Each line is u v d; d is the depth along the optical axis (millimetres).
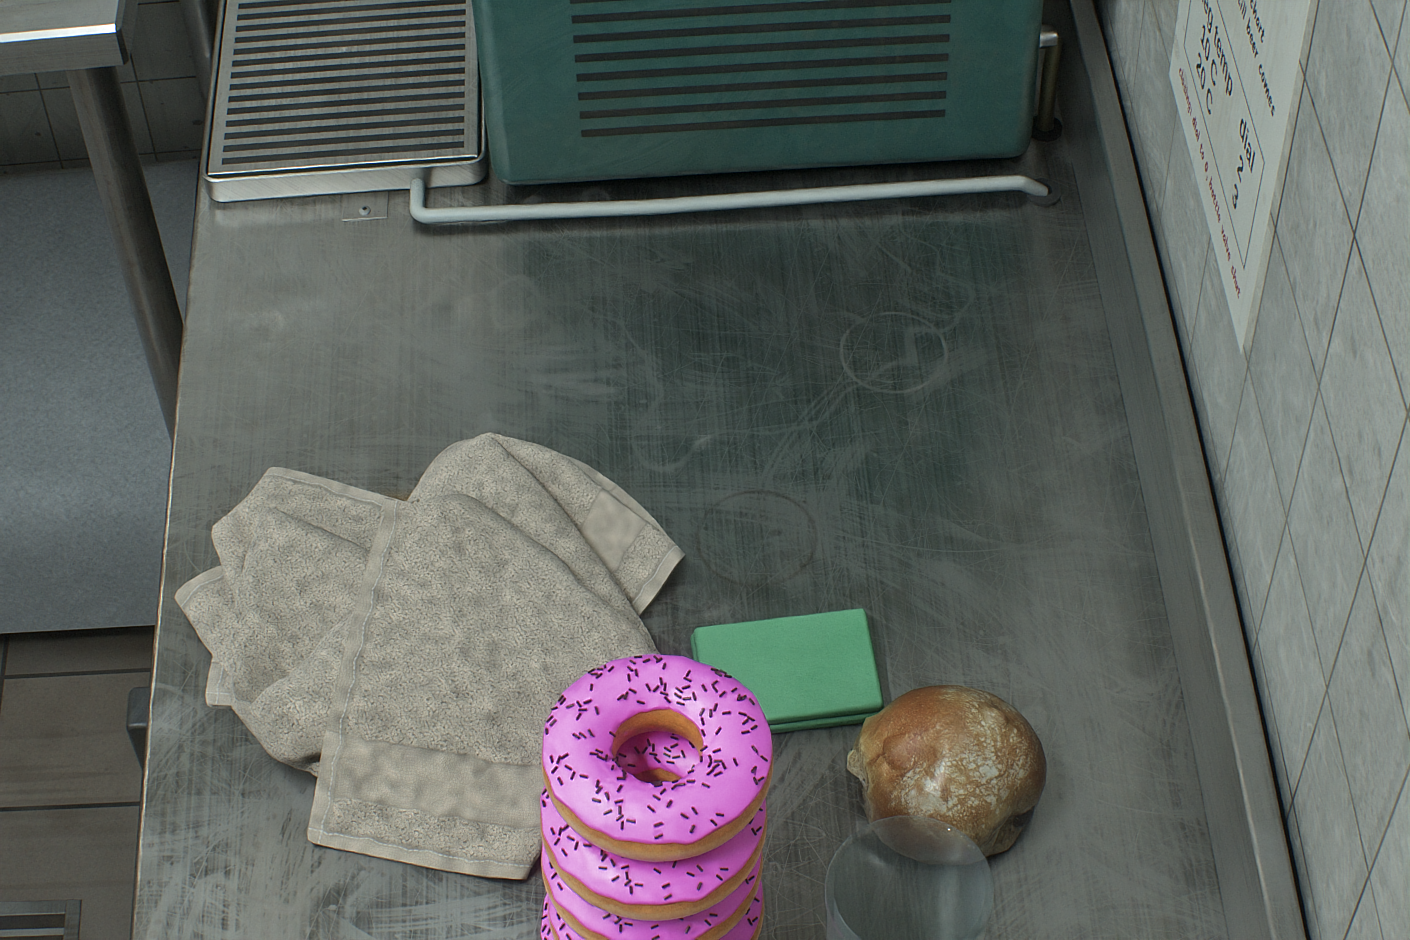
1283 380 1215
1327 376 1131
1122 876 1331
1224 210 1306
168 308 2056
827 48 1559
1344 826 1141
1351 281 1079
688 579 1463
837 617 1423
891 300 1592
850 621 1421
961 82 1586
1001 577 1456
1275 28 1168
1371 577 1076
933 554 1468
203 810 1375
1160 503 1434
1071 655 1421
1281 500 1234
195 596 1441
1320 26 1097
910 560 1466
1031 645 1426
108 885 2258
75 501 2246
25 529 2251
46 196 2488
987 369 1554
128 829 2295
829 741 1391
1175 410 1413
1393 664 1048
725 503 1496
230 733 1406
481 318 1594
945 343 1568
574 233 1637
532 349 1576
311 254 1633
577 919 1172
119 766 2338
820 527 1483
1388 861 1068
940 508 1489
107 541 2261
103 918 2236
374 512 1494
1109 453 1510
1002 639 1429
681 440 1527
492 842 1345
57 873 2267
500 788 1354
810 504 1494
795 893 1332
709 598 1454
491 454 1473
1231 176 1284
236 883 1345
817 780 1376
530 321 1591
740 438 1526
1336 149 1087
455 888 1340
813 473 1508
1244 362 1296
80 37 1787
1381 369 1041
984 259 1612
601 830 1118
